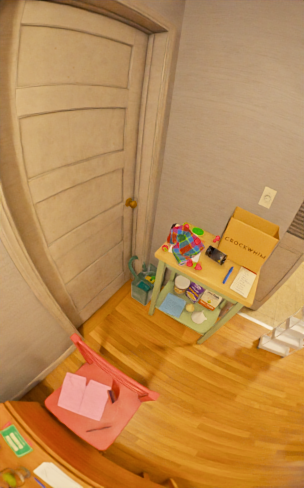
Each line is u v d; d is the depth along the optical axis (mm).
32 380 777
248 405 826
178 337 1363
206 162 973
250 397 883
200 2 411
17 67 292
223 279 876
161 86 740
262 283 1387
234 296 802
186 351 1261
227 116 769
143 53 638
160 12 419
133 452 534
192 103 831
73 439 388
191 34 580
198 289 1331
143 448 571
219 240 1130
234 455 458
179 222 1308
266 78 545
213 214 1114
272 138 694
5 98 322
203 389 988
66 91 488
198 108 830
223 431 667
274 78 522
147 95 804
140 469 408
